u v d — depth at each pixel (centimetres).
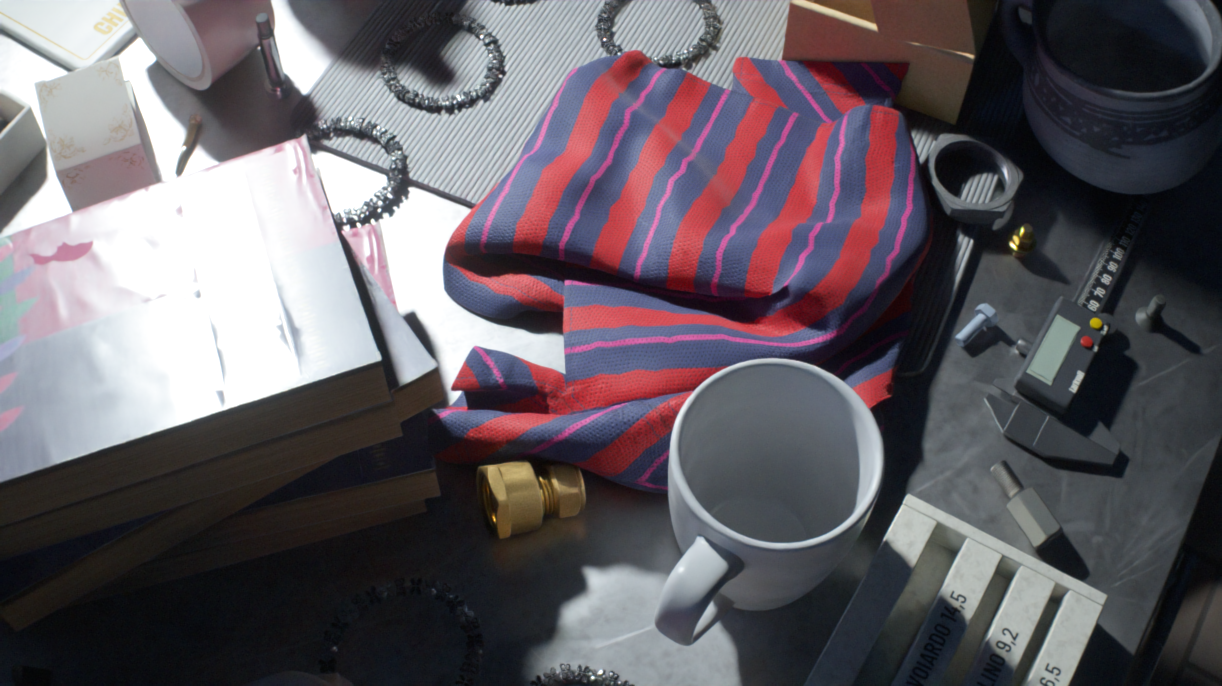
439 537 62.3
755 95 75.3
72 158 67.2
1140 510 63.1
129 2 75.0
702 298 68.4
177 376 51.8
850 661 56.6
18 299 54.9
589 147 70.9
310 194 58.0
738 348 64.8
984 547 59.4
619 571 61.5
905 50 72.0
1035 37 68.4
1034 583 58.4
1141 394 66.5
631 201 69.6
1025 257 70.9
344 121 74.0
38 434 50.1
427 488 59.6
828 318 64.9
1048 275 70.3
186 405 50.7
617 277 68.6
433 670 58.9
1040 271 70.4
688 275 67.0
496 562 61.7
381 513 61.7
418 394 58.7
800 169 72.6
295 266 55.4
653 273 67.6
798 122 74.3
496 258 69.6
